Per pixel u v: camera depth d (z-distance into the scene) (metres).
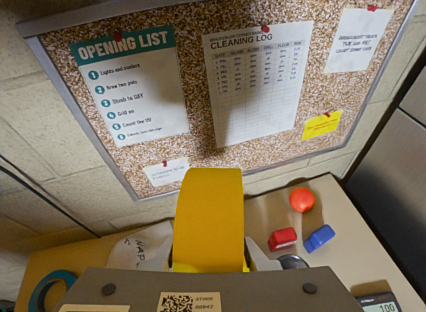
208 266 0.129
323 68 0.341
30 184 0.359
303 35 0.286
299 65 0.323
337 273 0.454
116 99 0.280
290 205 0.592
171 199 0.529
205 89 0.313
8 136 0.278
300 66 0.325
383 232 0.574
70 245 0.534
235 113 0.362
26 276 0.476
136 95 0.286
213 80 0.304
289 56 0.307
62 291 0.452
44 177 0.358
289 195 0.615
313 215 0.565
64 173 0.366
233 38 0.265
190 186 0.158
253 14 0.248
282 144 0.466
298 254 0.496
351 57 0.336
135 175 0.407
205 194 0.151
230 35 0.261
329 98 0.400
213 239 0.133
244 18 0.250
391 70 0.407
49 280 0.449
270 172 0.566
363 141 0.600
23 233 0.468
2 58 0.208
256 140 0.431
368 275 0.442
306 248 0.494
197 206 0.144
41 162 0.332
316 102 0.398
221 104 0.340
